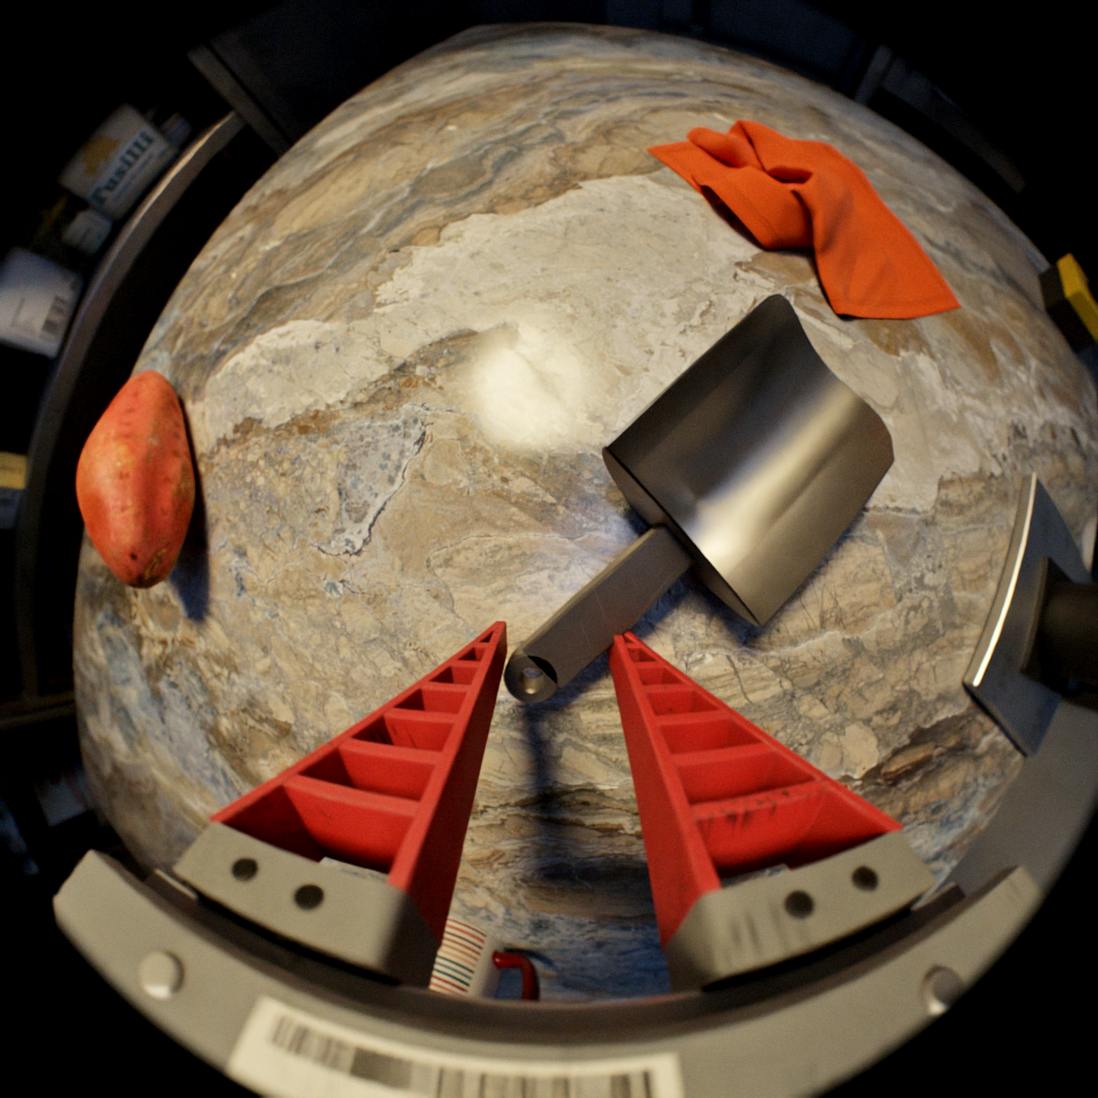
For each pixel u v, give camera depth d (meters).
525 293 0.167
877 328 0.138
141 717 0.217
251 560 0.188
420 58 0.201
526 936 0.158
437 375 0.172
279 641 0.183
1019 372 0.113
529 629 0.163
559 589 0.161
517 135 0.173
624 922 0.150
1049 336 0.099
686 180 0.154
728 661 0.150
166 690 0.206
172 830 0.216
